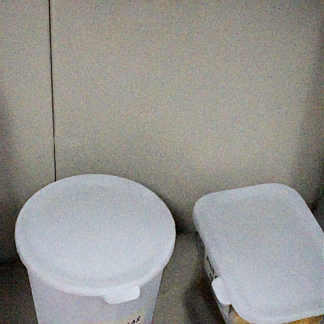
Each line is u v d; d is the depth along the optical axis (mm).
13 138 740
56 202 728
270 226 783
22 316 788
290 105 799
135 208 725
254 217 791
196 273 834
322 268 744
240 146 821
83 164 784
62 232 701
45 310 720
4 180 772
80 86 718
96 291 657
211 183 848
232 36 721
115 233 702
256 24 718
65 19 665
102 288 656
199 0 686
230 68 747
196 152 811
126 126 764
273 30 728
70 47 686
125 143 779
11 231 823
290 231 779
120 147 781
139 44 702
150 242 695
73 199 732
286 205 805
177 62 726
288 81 776
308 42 748
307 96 796
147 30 694
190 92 755
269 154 840
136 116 759
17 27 659
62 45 683
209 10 695
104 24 679
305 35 741
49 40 678
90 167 789
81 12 665
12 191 785
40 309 731
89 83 718
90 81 717
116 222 712
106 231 704
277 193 819
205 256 800
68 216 716
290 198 814
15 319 785
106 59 705
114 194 738
